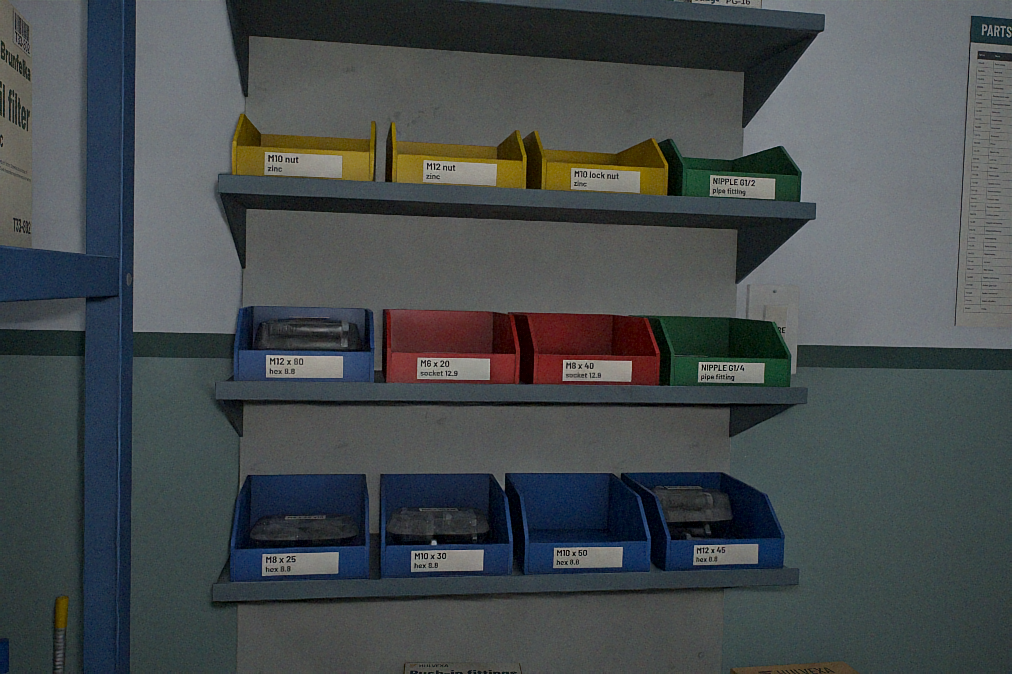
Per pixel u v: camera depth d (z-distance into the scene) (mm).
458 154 1070
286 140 1037
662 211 930
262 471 1064
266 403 1061
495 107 1087
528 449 1116
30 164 606
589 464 1131
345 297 1069
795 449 1195
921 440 1225
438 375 913
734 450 1180
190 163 1048
